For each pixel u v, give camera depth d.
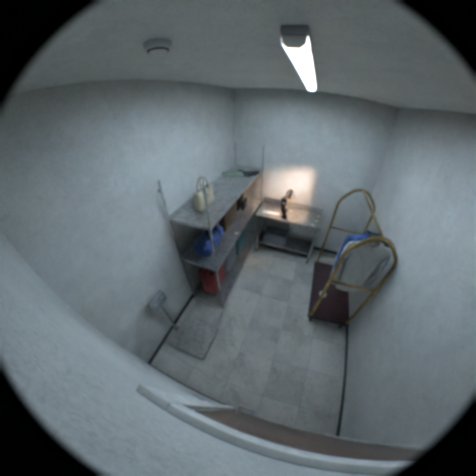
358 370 1.532
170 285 2.087
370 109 1.860
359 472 0.125
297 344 2.153
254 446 0.172
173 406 0.210
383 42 0.332
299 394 1.669
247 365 1.955
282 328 2.338
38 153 0.586
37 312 0.180
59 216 0.789
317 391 1.677
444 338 0.682
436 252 0.963
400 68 0.488
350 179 2.542
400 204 1.613
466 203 0.721
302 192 2.978
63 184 0.771
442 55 0.253
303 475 0.113
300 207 3.142
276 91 2.157
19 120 0.439
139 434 0.088
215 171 2.516
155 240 1.692
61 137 0.677
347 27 0.312
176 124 1.535
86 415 0.067
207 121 1.986
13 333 0.075
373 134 2.034
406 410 0.698
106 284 1.211
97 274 1.120
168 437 0.112
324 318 2.201
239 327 2.351
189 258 2.134
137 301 1.581
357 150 2.253
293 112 2.267
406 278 1.275
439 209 0.989
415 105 1.166
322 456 0.169
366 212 2.654
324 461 0.148
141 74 0.865
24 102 0.426
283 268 3.197
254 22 0.361
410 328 1.028
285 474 0.109
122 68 0.647
